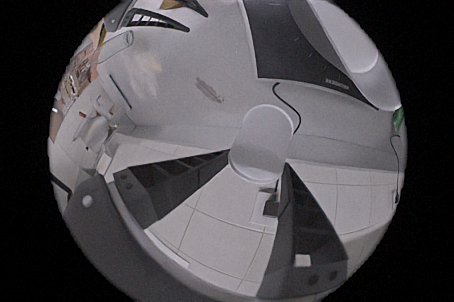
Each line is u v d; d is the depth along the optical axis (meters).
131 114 0.602
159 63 0.241
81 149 0.671
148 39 0.160
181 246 0.216
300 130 0.300
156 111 0.473
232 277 0.140
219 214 0.261
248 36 0.111
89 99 0.678
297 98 0.224
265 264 0.150
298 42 0.087
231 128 0.401
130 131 0.747
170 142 0.466
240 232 0.220
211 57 0.209
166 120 0.514
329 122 0.226
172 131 0.500
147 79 0.305
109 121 0.413
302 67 0.118
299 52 0.100
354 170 0.191
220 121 0.399
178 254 0.199
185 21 0.125
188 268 0.167
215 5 0.088
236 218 0.245
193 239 0.227
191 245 0.216
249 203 0.260
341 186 0.192
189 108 0.390
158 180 0.061
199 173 0.071
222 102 0.323
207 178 0.083
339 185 0.196
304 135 0.303
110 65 0.229
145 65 0.249
